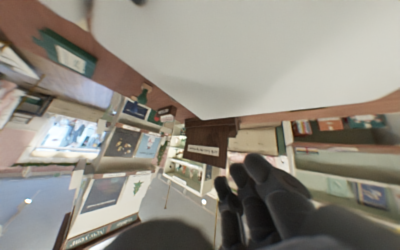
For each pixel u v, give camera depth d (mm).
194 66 51
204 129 385
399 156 727
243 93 66
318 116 270
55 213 1629
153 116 631
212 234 1709
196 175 1900
